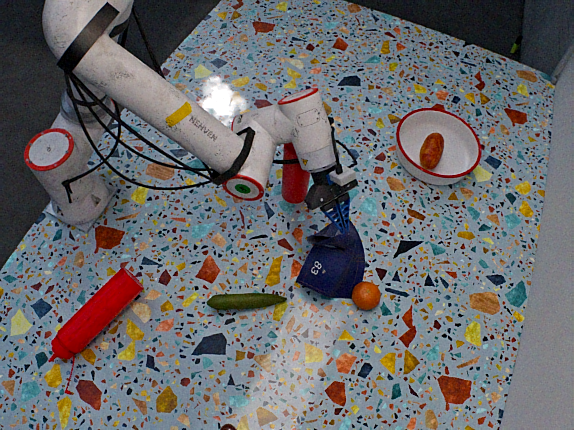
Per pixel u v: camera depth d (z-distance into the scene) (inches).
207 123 29.19
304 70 53.82
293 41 56.41
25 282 39.24
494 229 44.23
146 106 26.92
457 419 35.24
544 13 88.23
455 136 49.61
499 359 37.80
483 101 53.00
